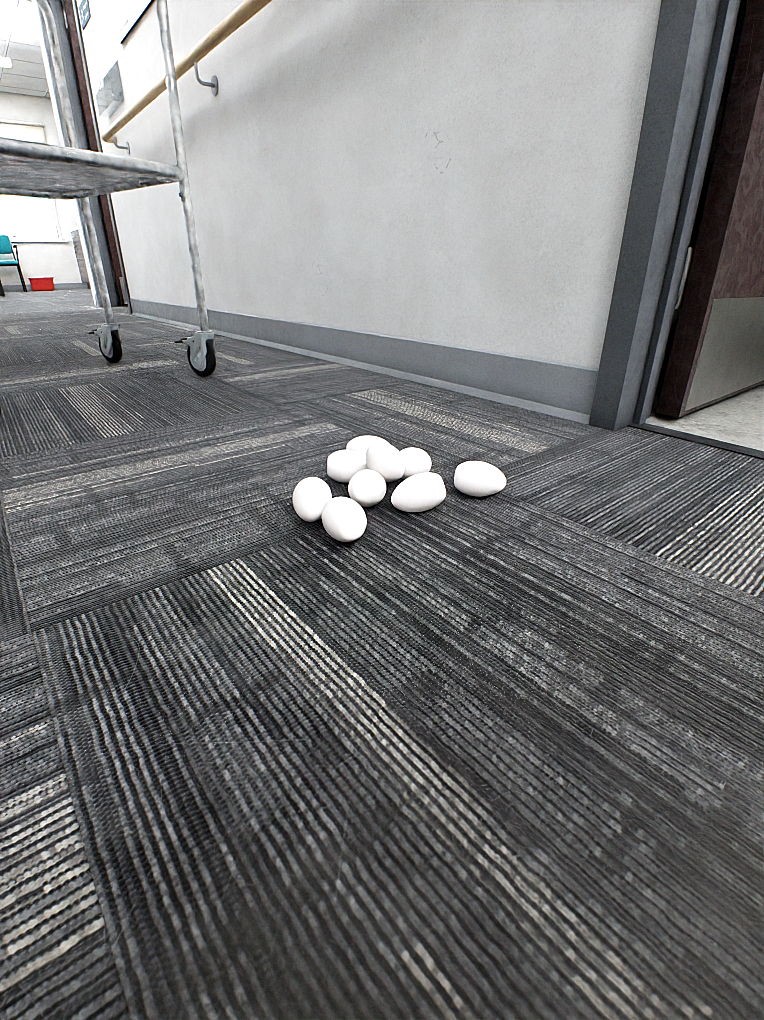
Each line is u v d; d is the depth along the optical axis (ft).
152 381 3.978
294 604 1.335
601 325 2.718
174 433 2.711
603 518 1.809
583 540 1.661
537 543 1.641
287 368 4.495
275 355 5.176
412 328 3.887
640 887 0.711
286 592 1.384
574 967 0.625
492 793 0.850
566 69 2.454
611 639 1.212
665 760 0.906
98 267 4.352
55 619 1.263
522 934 0.660
